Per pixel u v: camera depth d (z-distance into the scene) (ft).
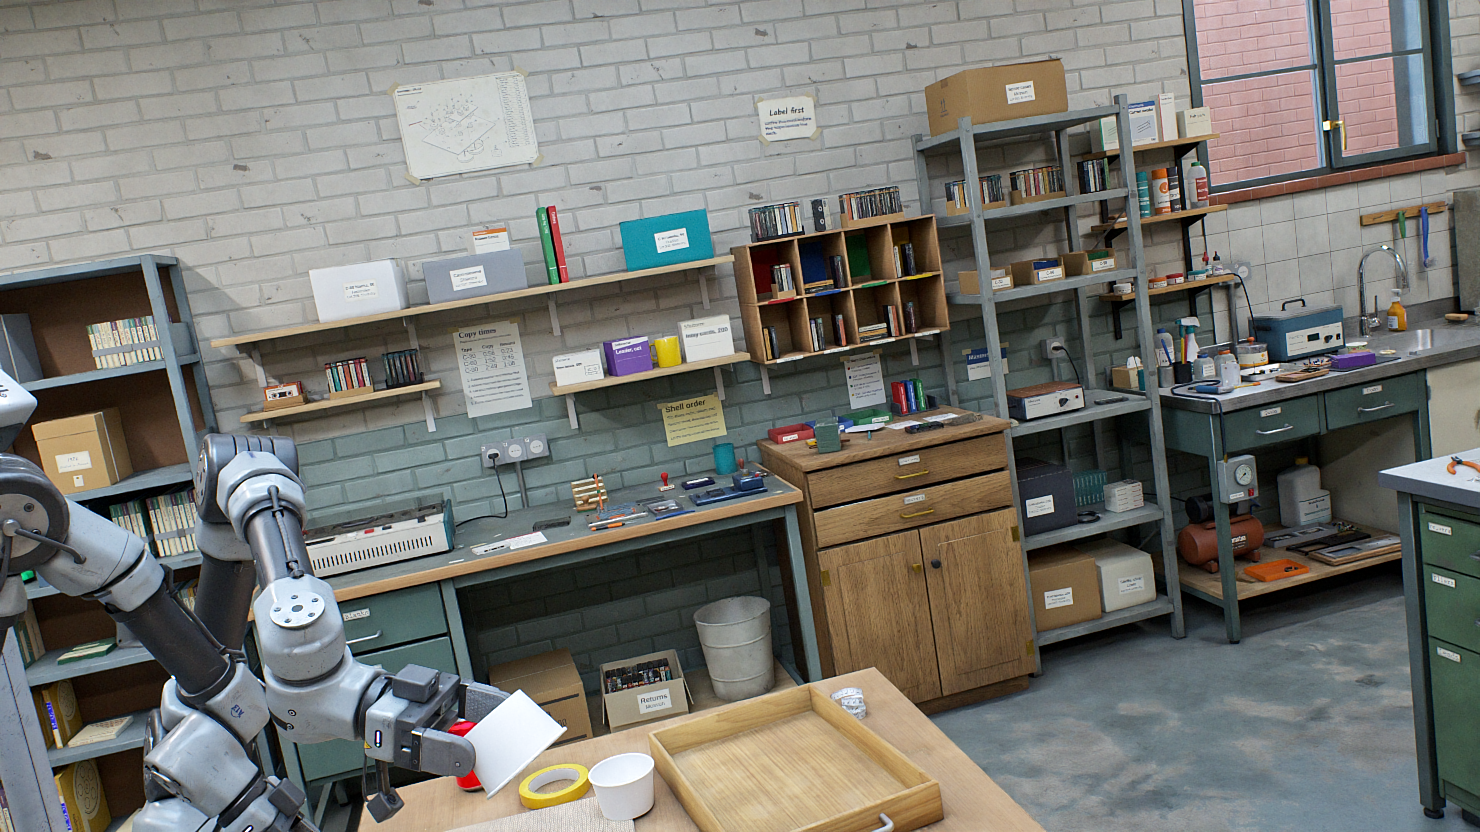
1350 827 8.578
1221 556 12.109
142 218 10.987
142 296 11.025
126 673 11.365
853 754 5.431
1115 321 13.583
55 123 10.723
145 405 11.138
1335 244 14.222
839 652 11.216
